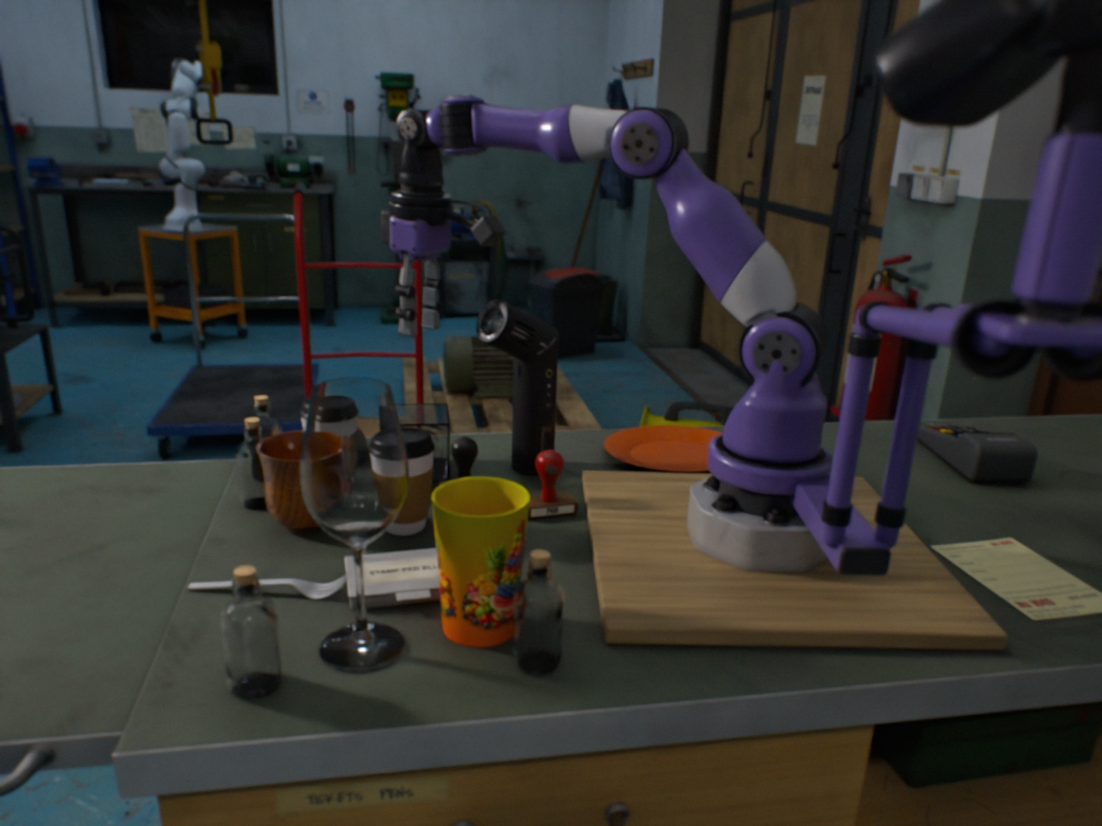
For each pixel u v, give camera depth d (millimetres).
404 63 5907
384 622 757
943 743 975
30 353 4919
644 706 660
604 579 806
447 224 955
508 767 679
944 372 2490
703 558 852
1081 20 363
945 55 380
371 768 633
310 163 5586
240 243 5496
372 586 783
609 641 734
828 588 805
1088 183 376
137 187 5302
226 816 646
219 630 736
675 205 804
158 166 5849
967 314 411
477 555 691
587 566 864
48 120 5638
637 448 1170
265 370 4179
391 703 653
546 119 833
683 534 900
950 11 377
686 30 4931
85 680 682
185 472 1075
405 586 785
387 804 669
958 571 882
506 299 6597
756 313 794
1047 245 390
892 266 2731
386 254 6320
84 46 5534
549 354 1030
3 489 1009
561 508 964
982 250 2368
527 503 704
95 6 5523
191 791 612
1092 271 390
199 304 5100
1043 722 998
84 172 5750
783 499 834
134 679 686
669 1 4861
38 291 5948
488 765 675
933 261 2525
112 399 4210
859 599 788
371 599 773
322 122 5940
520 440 1066
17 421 3532
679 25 4915
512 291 6584
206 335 5444
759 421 812
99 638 736
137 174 5811
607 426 4093
